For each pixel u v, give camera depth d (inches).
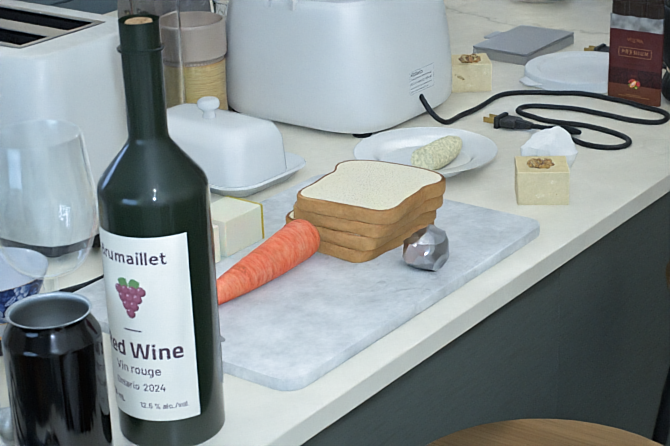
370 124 65.71
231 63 68.65
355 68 64.80
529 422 63.98
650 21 67.55
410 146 63.98
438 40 68.15
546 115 68.18
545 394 82.95
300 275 51.56
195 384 41.21
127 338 40.67
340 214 52.09
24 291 46.32
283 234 51.47
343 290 50.30
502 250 53.07
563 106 68.67
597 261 84.92
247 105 68.60
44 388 39.02
